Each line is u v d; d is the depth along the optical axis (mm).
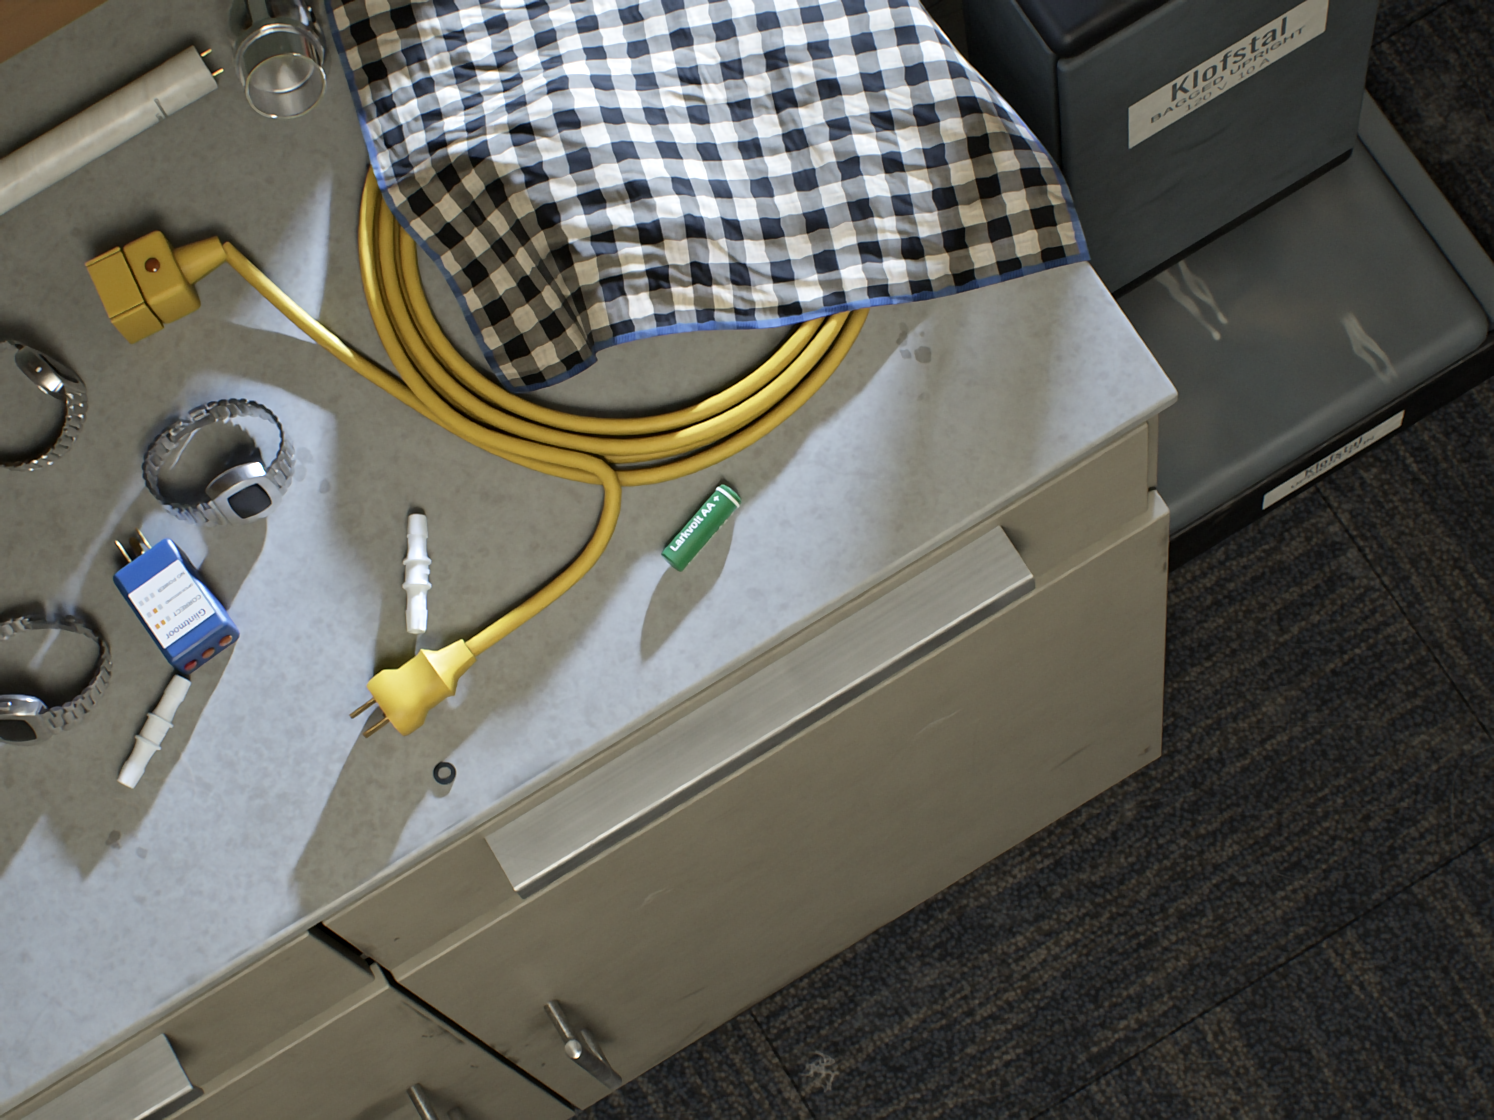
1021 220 1722
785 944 2347
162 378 1756
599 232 1684
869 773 2033
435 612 1701
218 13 1814
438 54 1771
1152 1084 2499
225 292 1766
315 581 1714
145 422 1750
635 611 1689
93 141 1776
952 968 2541
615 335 1674
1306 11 2189
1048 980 2530
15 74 1818
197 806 1687
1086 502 1771
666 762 1704
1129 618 2051
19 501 1746
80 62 1815
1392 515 2602
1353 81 2362
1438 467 2609
